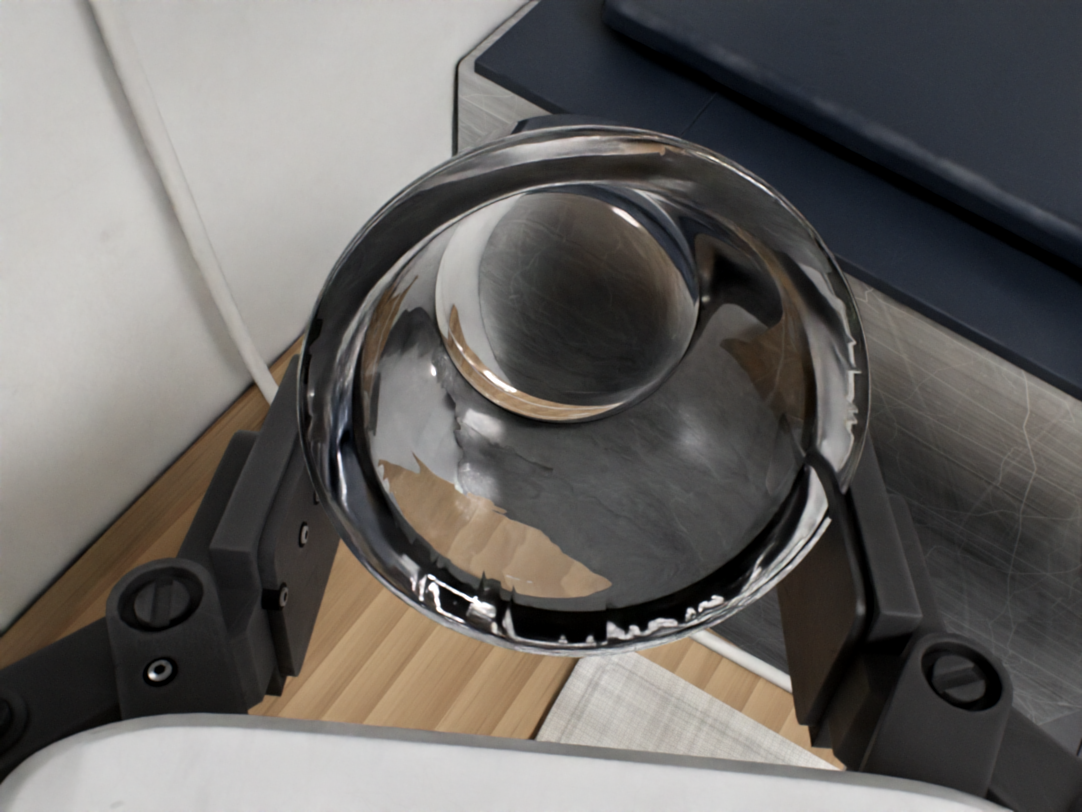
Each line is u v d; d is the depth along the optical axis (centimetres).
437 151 40.2
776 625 57.3
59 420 28.2
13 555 29.7
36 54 20.8
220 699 9.8
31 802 7.5
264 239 32.5
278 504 11.8
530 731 36.8
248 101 27.9
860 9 36.3
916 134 33.0
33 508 29.3
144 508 33.7
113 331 28.1
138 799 7.6
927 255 33.2
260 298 34.3
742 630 60.7
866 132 33.3
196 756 7.9
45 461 28.6
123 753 7.8
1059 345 31.7
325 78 30.6
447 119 39.4
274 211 32.1
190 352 32.2
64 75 21.7
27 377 26.0
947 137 33.1
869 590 11.5
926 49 35.5
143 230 26.9
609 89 35.9
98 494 32.0
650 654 38.8
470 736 8.5
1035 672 44.8
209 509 12.5
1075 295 32.9
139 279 27.9
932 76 34.7
